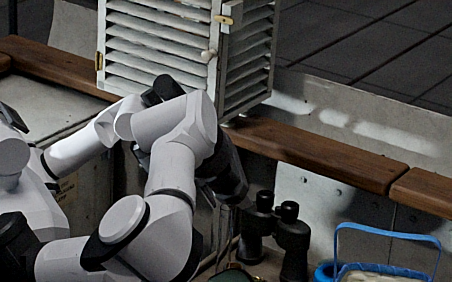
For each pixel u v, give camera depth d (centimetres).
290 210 223.8
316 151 230.7
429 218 224.7
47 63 266.6
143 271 142.2
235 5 213.7
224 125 239.1
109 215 142.6
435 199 214.7
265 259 238.6
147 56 229.3
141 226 138.5
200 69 223.0
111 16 232.0
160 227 140.1
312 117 250.2
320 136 237.9
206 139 155.4
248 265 235.9
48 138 243.4
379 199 230.3
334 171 225.9
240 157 247.5
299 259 226.5
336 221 238.8
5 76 272.7
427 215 224.7
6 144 169.8
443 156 234.1
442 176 223.8
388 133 240.6
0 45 275.7
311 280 232.0
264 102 256.6
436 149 234.9
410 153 238.0
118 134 215.3
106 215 143.2
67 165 221.6
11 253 156.3
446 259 225.7
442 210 214.1
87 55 283.6
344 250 240.2
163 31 225.2
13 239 156.4
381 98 240.0
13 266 156.8
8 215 160.4
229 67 225.0
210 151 156.9
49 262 150.1
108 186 269.2
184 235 142.2
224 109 227.9
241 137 237.2
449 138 233.0
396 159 239.6
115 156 271.5
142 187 269.8
